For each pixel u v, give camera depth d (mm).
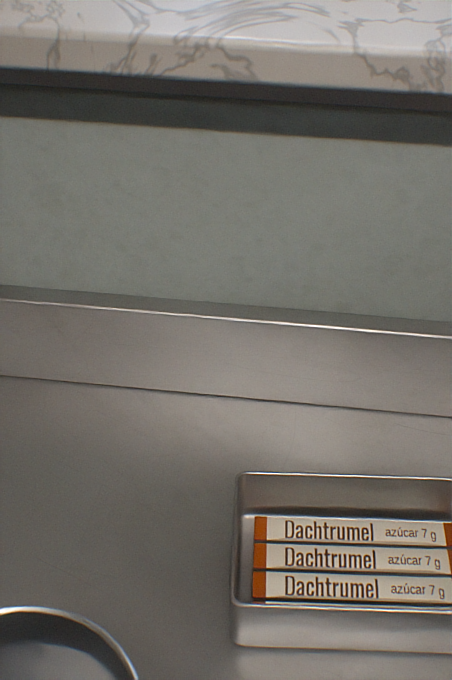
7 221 489
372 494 456
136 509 476
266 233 474
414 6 402
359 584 432
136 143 448
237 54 379
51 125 447
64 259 502
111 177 462
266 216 467
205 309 501
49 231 490
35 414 525
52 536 463
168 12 396
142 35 381
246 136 438
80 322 510
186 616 431
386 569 441
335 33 381
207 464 498
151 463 499
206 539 463
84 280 510
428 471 495
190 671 410
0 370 544
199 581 445
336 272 485
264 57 379
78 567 450
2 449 506
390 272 480
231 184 456
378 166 440
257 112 428
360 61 375
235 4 403
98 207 476
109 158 455
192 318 498
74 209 478
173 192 464
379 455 504
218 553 456
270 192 457
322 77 382
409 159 435
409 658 416
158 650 418
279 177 450
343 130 429
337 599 431
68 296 508
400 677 409
